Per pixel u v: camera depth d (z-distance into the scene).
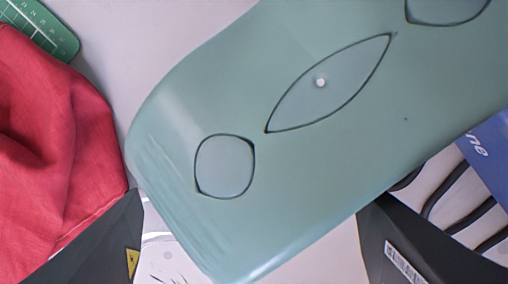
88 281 0.089
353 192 0.072
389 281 0.078
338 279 0.302
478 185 0.245
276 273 0.312
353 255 0.290
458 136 0.065
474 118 0.063
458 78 0.062
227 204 0.082
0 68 0.274
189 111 0.083
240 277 0.089
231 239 0.085
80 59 0.265
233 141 0.079
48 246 0.333
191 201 0.089
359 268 0.294
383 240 0.080
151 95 0.089
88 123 0.283
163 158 0.091
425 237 0.068
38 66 0.249
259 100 0.077
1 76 0.277
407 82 0.066
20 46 0.251
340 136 0.072
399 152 0.069
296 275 0.309
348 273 0.298
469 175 0.243
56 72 0.245
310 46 0.073
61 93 0.246
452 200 0.253
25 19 0.256
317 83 0.074
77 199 0.314
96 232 0.097
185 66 0.083
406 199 0.261
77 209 0.317
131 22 0.247
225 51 0.080
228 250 0.087
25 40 0.249
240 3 0.228
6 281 0.366
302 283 0.311
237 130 0.078
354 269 0.295
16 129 0.293
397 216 0.076
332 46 0.071
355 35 0.069
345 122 0.071
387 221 0.076
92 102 0.271
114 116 0.280
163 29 0.246
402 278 0.072
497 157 0.193
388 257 0.078
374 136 0.070
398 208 0.078
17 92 0.279
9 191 0.317
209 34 0.241
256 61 0.078
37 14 0.253
